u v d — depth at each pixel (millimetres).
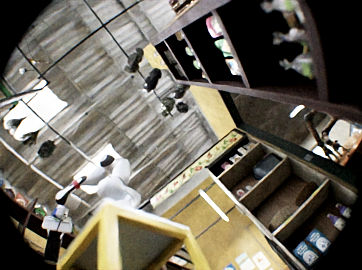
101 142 4507
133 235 567
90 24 3676
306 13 348
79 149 4272
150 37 4630
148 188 5589
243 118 3389
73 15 3567
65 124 3970
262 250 3205
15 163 3548
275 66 817
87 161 4522
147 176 5600
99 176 1136
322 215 1246
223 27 655
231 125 2328
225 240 3795
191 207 5053
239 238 3656
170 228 587
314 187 1240
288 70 800
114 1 3773
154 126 5188
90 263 548
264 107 3494
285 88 661
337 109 462
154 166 5732
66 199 1005
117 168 1000
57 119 3877
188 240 606
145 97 4800
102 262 318
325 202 1302
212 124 3101
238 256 3375
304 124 4276
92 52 3856
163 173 5637
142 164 4854
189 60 1401
